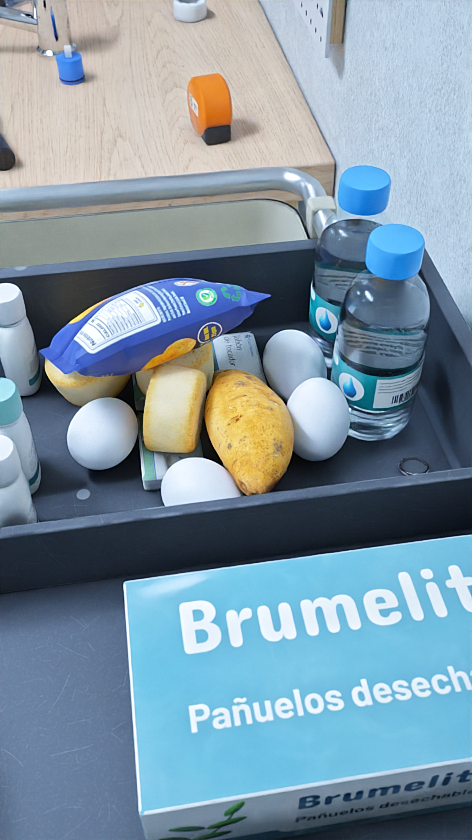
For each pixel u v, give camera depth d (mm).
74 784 415
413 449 570
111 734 433
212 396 535
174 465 511
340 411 536
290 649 398
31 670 458
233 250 608
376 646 399
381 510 492
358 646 399
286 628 405
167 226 881
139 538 474
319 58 1027
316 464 561
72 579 492
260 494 473
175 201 998
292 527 490
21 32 1270
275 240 905
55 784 415
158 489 547
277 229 894
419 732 369
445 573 427
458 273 668
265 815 371
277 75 1162
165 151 1015
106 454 530
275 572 428
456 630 404
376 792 372
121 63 1192
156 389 516
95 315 526
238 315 524
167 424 514
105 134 1046
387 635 403
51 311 614
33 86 1141
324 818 386
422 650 397
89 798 411
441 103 664
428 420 589
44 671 457
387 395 537
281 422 506
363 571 428
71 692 449
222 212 880
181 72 1170
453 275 679
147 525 466
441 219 691
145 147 1022
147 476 536
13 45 1236
